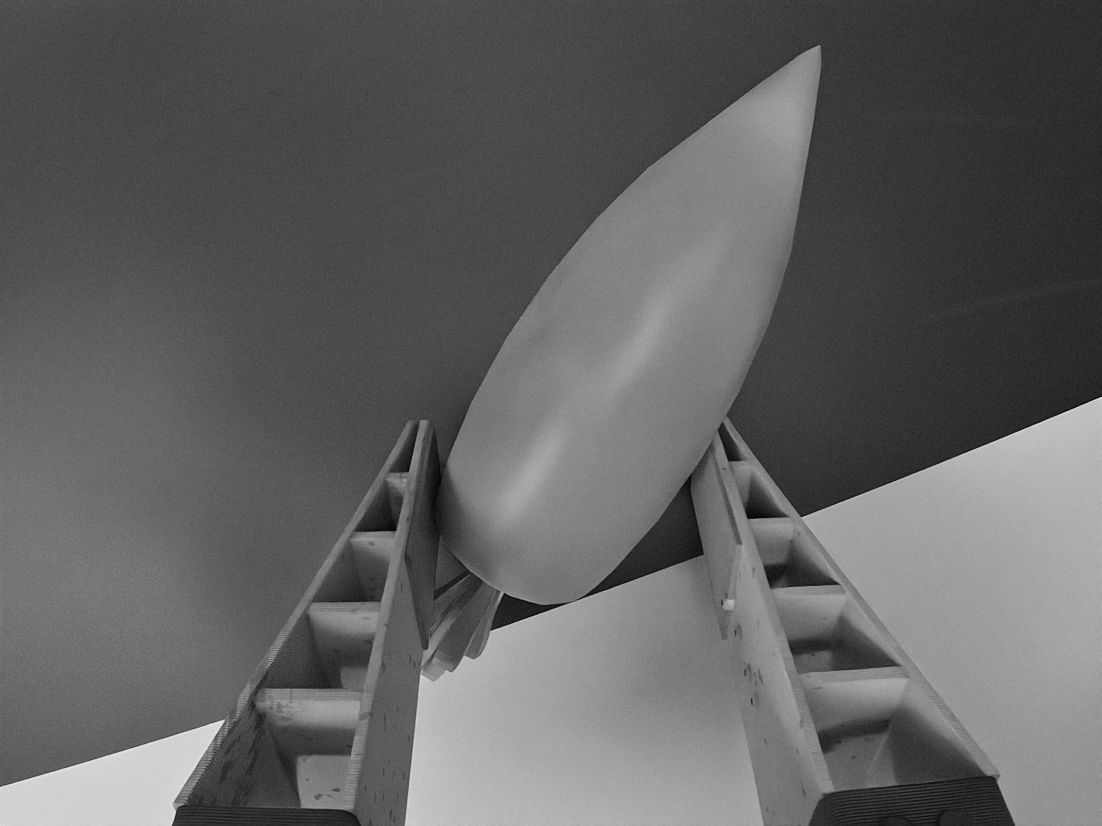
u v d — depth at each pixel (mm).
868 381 172
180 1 169
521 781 179
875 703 105
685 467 141
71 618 176
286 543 175
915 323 171
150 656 176
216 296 172
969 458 175
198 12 169
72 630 176
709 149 135
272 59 170
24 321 173
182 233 171
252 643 176
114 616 176
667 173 135
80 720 177
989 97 169
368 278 172
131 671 176
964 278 171
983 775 89
